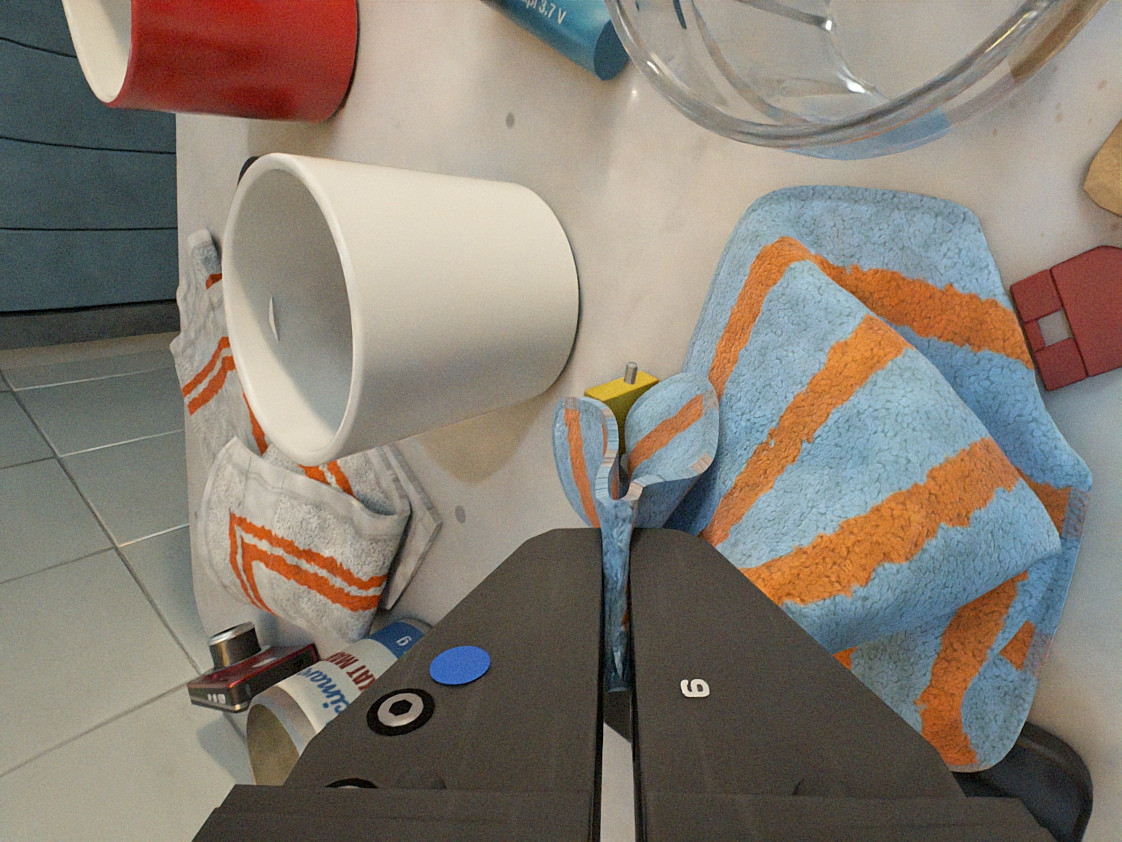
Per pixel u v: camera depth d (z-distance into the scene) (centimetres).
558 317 23.2
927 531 13.4
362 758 7.4
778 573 13.6
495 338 20.9
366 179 18.6
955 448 14.0
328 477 35.3
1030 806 16.2
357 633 34.5
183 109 27.5
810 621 13.1
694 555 11.9
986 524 13.7
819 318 16.1
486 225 21.0
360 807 5.9
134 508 69.7
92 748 45.5
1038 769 16.0
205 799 43.8
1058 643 16.2
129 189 94.9
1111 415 14.8
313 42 28.6
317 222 22.6
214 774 45.5
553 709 8.1
